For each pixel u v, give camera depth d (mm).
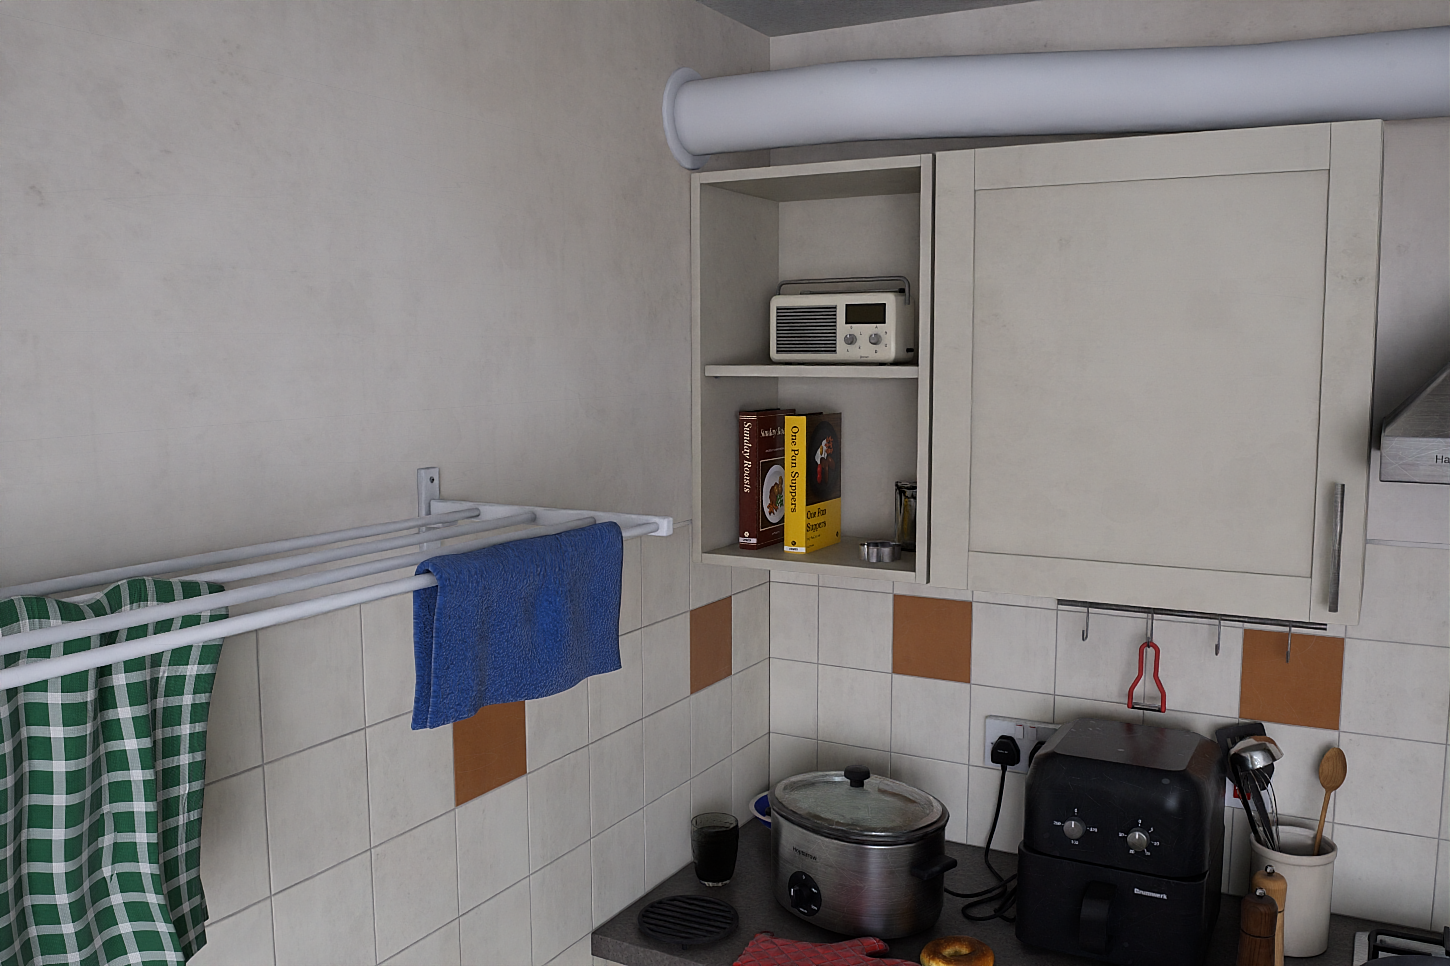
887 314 1971
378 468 1437
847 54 2180
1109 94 1736
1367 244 1523
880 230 2176
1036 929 1780
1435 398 1419
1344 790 1889
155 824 952
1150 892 1693
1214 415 1643
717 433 2109
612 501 1873
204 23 1192
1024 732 2110
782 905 1938
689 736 2118
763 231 2221
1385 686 1847
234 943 1281
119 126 1118
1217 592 1655
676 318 2011
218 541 1242
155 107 1150
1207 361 1640
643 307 1922
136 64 1129
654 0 1903
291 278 1308
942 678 2206
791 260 2268
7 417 1040
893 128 1827
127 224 1132
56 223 1070
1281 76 1672
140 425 1156
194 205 1196
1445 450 1365
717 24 2079
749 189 2088
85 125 1088
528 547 1125
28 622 874
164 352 1175
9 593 955
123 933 958
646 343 1935
